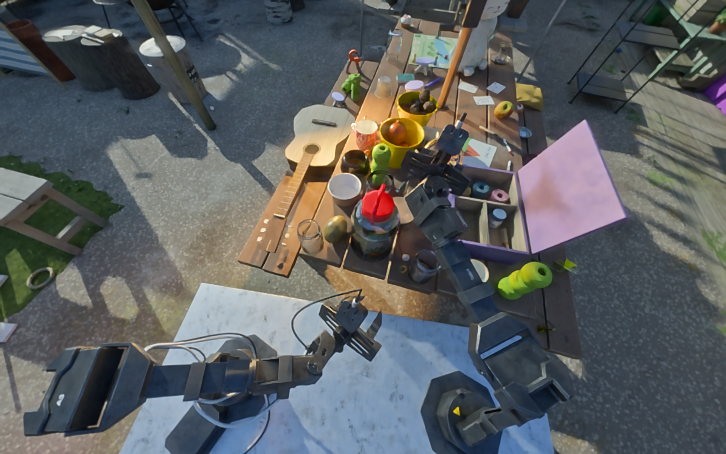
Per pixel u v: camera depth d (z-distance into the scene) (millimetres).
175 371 360
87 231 1632
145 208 1731
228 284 1472
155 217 1696
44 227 1641
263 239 1054
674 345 1347
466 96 1217
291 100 2381
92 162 1937
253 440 631
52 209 1713
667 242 1669
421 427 651
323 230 771
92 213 1567
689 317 1423
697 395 1233
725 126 2302
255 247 1115
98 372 326
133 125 2161
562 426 1162
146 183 1842
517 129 1099
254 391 405
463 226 410
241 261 1082
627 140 2179
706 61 2439
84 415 306
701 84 2507
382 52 2869
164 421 647
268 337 753
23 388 1198
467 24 872
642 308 1444
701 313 1436
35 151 1985
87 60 2215
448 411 602
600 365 1292
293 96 2414
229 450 621
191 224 1673
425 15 2580
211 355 583
